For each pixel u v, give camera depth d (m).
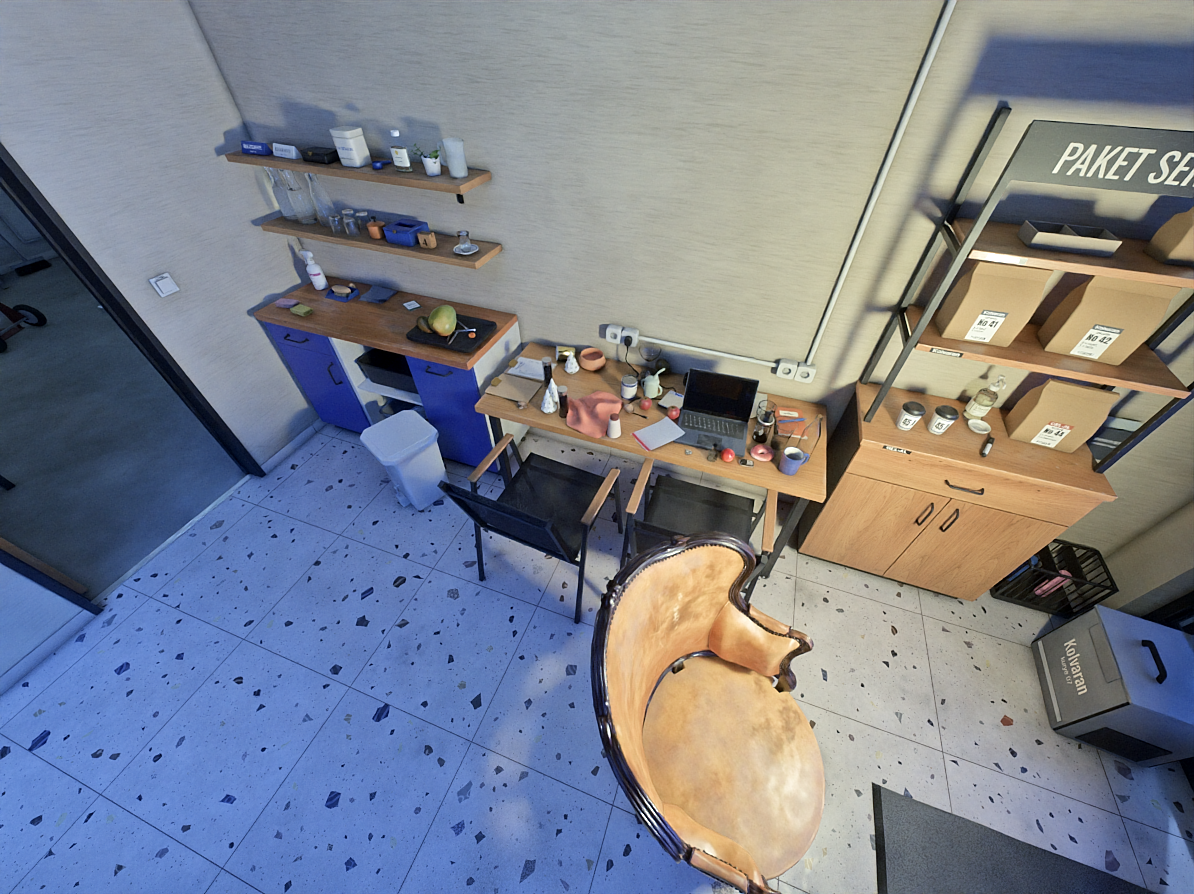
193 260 2.138
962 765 1.765
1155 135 1.059
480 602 2.200
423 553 2.387
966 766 1.763
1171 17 1.119
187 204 2.063
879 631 2.137
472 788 1.684
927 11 1.243
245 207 2.292
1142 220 1.378
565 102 1.681
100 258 1.836
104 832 1.576
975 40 1.249
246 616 2.129
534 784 1.696
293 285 2.630
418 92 1.831
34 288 4.377
